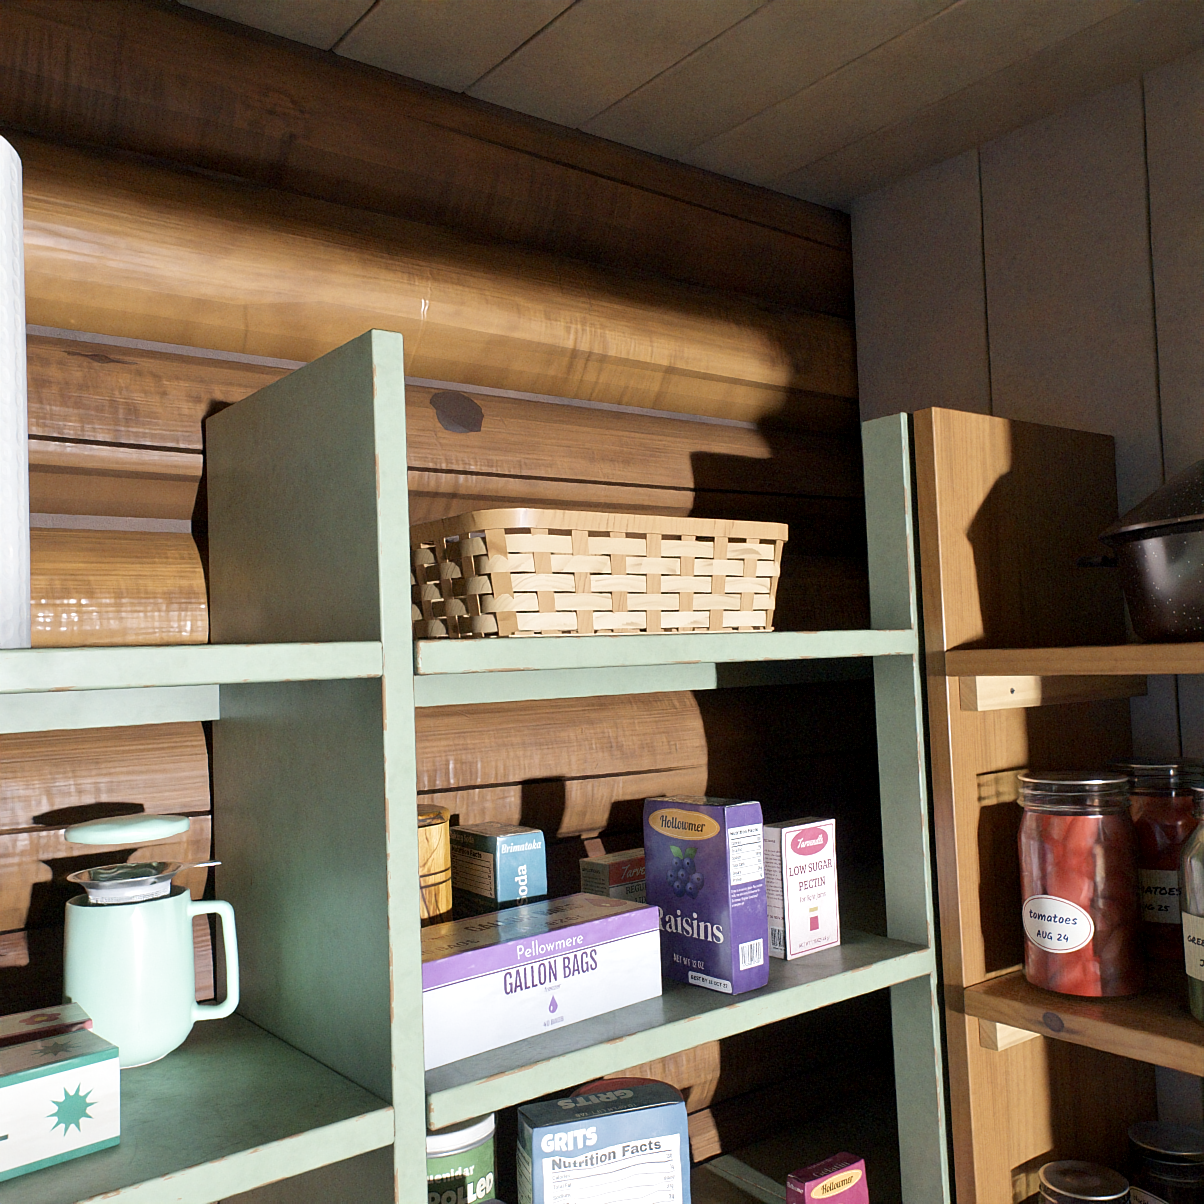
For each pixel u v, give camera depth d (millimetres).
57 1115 618
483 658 732
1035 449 1087
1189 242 1122
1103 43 1097
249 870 860
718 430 1333
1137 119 1163
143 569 914
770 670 1289
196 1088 719
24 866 845
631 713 1207
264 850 837
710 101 1173
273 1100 693
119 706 866
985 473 1036
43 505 895
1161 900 1016
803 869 977
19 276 647
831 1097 1352
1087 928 915
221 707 907
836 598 1407
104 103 926
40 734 872
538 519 800
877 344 1416
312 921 771
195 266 949
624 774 1186
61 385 888
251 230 980
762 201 1367
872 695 1441
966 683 987
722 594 917
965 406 1317
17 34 880
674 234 1282
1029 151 1256
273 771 825
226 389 970
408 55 1064
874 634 966
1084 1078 1069
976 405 1306
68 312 909
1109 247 1185
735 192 1343
